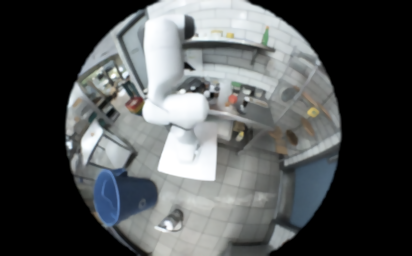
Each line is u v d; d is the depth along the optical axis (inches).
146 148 55.90
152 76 6.06
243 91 30.34
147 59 4.91
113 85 121.49
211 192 39.68
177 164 19.16
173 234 23.65
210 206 35.02
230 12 8.16
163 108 8.73
